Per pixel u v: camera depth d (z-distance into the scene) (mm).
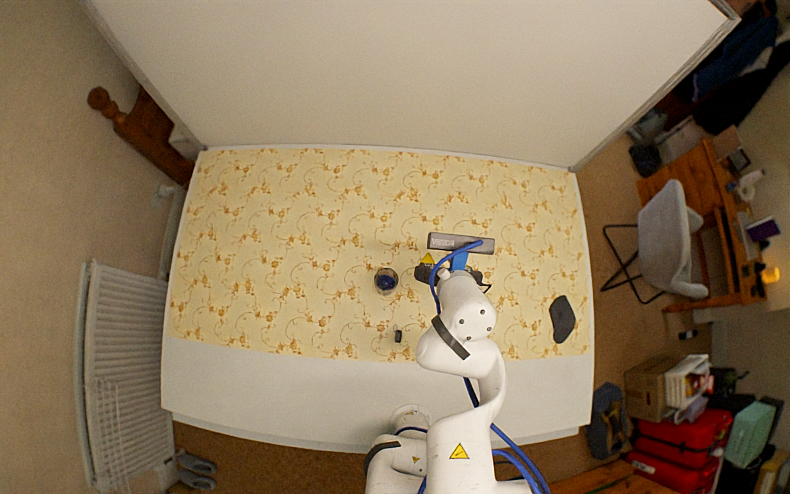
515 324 854
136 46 470
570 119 745
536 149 928
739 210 1014
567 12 414
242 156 963
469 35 529
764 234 837
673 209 966
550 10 422
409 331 839
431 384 804
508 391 803
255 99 748
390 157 979
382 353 820
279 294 849
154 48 496
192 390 758
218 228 893
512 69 607
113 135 931
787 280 719
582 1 376
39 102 487
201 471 1198
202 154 963
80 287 777
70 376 682
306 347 814
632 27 386
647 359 1501
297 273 868
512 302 871
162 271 1305
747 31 525
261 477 1266
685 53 377
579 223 952
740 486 496
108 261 982
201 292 837
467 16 480
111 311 886
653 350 1517
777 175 773
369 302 856
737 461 582
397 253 896
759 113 821
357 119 855
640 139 1881
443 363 425
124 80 909
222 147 975
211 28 485
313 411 770
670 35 356
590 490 1069
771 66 513
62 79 560
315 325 832
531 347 836
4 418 308
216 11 443
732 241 974
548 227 941
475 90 699
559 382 811
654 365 1346
